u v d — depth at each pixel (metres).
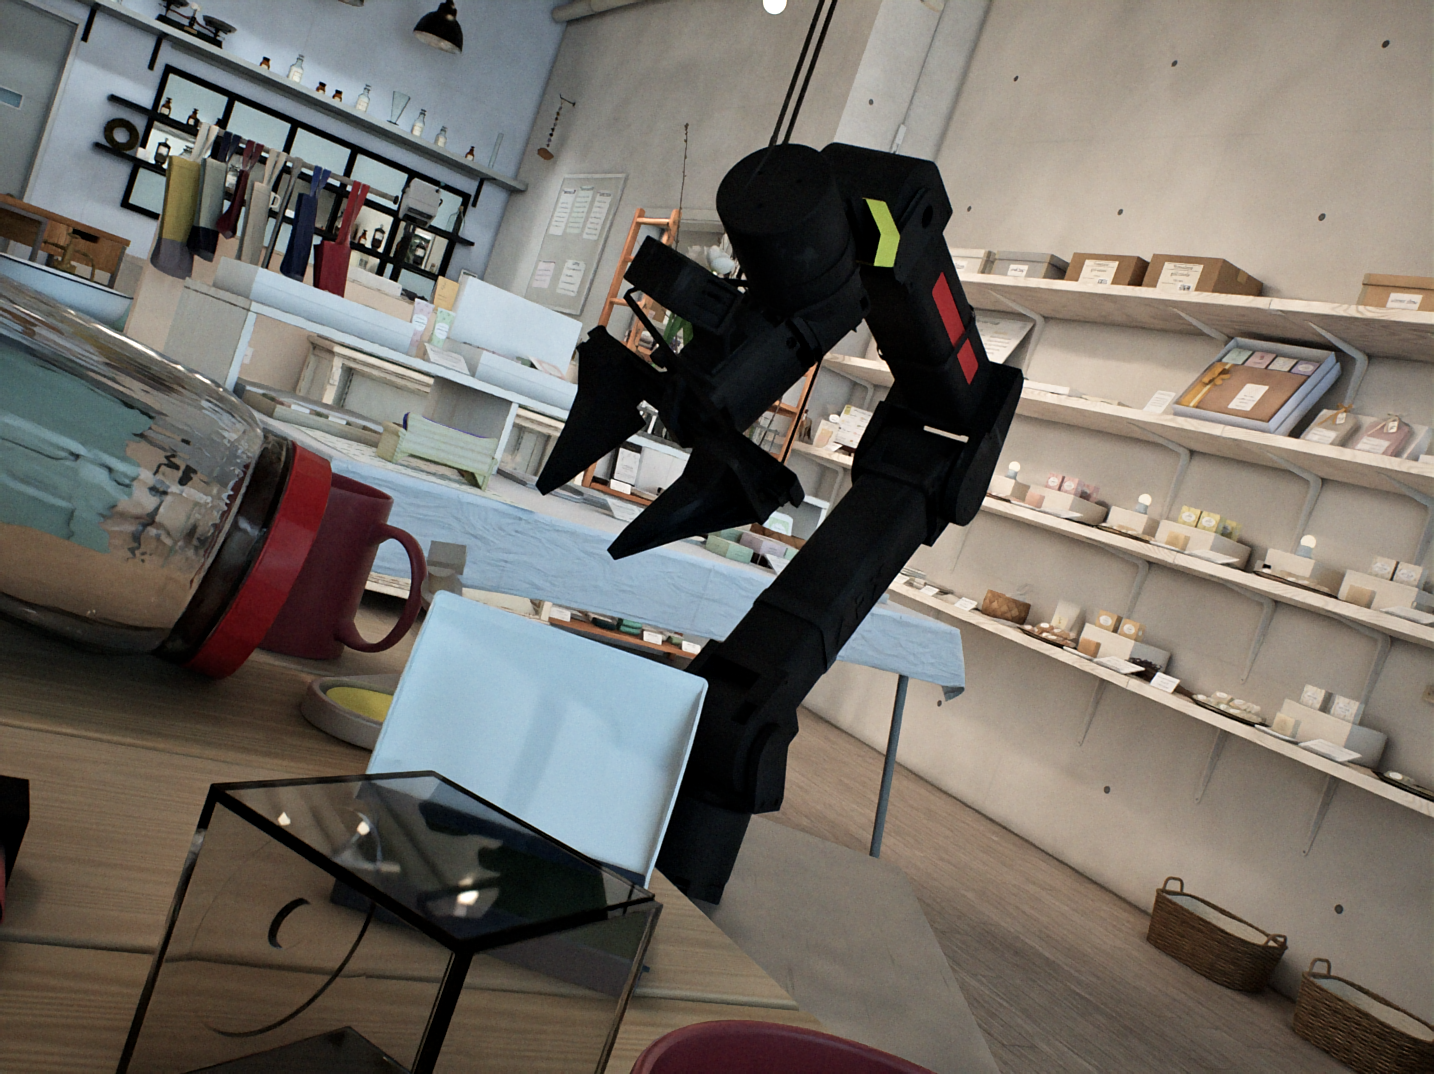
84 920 0.380
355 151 8.675
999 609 4.957
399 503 2.314
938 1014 0.782
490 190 9.175
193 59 8.123
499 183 9.073
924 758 5.374
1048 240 5.549
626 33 8.291
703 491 0.697
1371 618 3.556
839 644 0.885
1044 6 5.948
